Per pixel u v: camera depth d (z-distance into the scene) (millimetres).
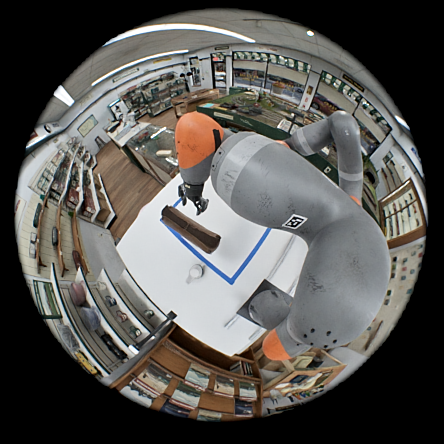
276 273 658
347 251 57
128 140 1287
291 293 576
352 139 157
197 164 273
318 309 50
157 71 2290
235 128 2418
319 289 60
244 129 2267
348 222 79
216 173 157
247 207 137
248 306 562
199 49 1644
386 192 1030
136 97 2820
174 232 777
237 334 511
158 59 1588
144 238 765
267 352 178
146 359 276
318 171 115
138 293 937
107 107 2027
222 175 148
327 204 109
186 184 354
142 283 643
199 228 612
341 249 64
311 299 62
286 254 670
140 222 811
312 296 62
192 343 777
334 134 213
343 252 60
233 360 656
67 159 859
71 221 747
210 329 532
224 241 748
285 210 123
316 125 285
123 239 762
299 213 126
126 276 1001
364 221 63
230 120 1754
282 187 111
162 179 1602
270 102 1726
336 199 103
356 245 53
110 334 251
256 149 119
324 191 107
